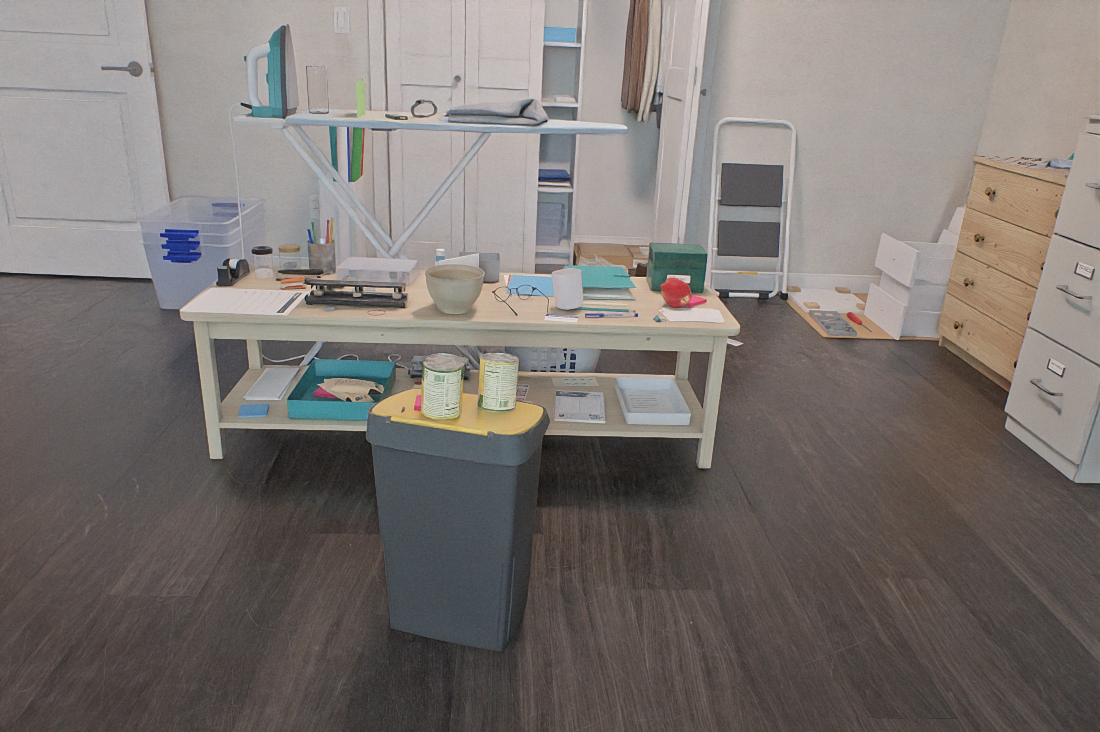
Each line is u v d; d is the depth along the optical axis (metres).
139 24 3.507
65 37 3.533
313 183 3.957
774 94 3.886
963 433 2.712
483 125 2.528
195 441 2.428
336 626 1.697
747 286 4.223
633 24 4.178
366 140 3.892
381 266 2.541
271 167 3.921
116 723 1.438
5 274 3.919
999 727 1.518
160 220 3.819
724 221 3.962
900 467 2.466
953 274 3.397
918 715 1.537
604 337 2.238
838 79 3.872
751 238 3.973
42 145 3.695
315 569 1.874
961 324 3.319
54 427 2.471
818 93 3.892
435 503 1.539
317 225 4.032
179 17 3.664
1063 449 2.449
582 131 2.616
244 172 3.925
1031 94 3.607
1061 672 1.663
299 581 1.831
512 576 1.595
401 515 1.572
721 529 2.105
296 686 1.537
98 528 1.989
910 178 4.059
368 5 3.665
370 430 1.509
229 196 3.964
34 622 1.669
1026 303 2.914
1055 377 2.493
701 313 2.310
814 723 1.507
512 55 3.816
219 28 3.687
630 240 4.845
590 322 2.201
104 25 3.511
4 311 3.426
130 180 3.757
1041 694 1.602
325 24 3.698
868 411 2.846
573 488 2.266
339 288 2.394
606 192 4.744
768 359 3.286
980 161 3.205
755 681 1.601
